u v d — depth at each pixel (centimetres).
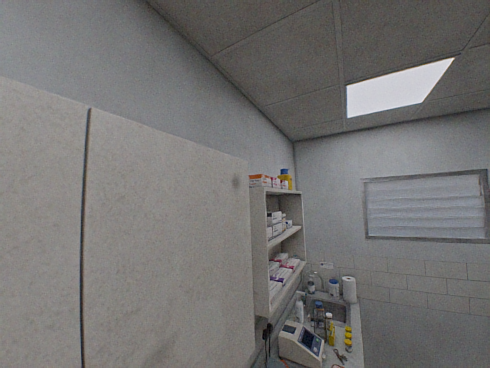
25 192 16.0
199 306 33.7
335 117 162.7
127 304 22.9
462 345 141.2
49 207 17.4
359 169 191.5
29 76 35.5
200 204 36.3
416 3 63.4
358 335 131.6
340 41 81.4
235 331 42.9
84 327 18.8
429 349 152.0
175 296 29.4
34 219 16.3
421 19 69.8
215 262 38.8
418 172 166.5
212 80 92.3
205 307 35.0
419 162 166.5
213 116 90.8
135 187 25.3
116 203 22.9
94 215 20.7
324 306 181.0
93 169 21.0
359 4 64.8
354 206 191.6
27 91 16.4
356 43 82.9
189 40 78.7
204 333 34.1
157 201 28.1
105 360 20.0
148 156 27.3
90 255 20.0
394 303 168.5
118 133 23.8
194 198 35.0
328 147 208.5
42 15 37.3
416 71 100.9
